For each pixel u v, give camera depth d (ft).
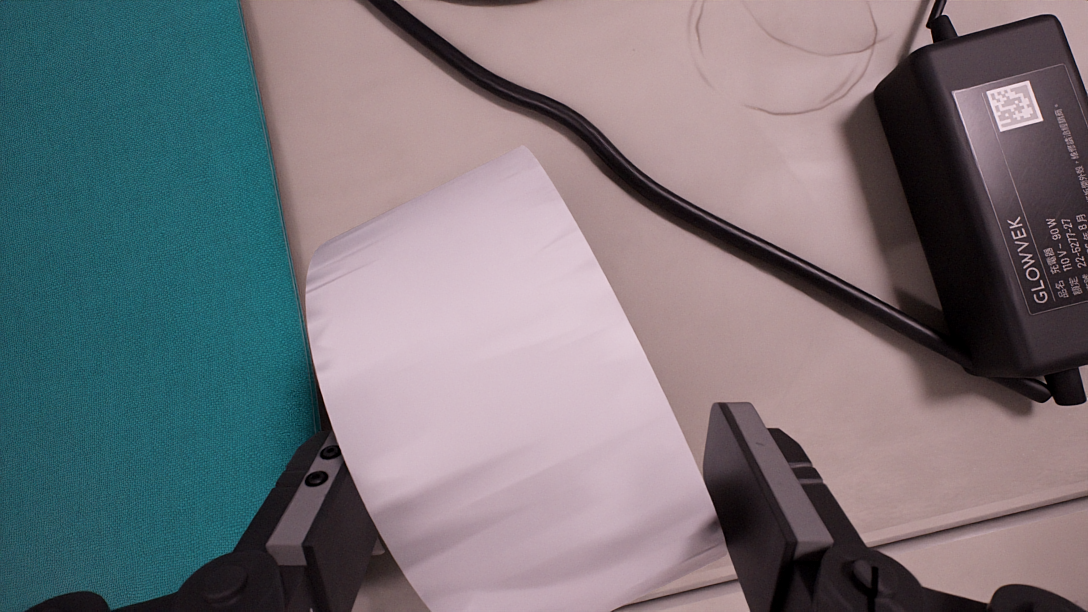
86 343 0.645
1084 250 0.515
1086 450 0.588
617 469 0.284
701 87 0.649
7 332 0.652
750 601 0.296
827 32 0.647
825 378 0.611
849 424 0.605
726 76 0.649
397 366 0.290
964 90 0.535
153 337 0.640
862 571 0.226
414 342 0.292
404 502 0.281
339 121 0.672
